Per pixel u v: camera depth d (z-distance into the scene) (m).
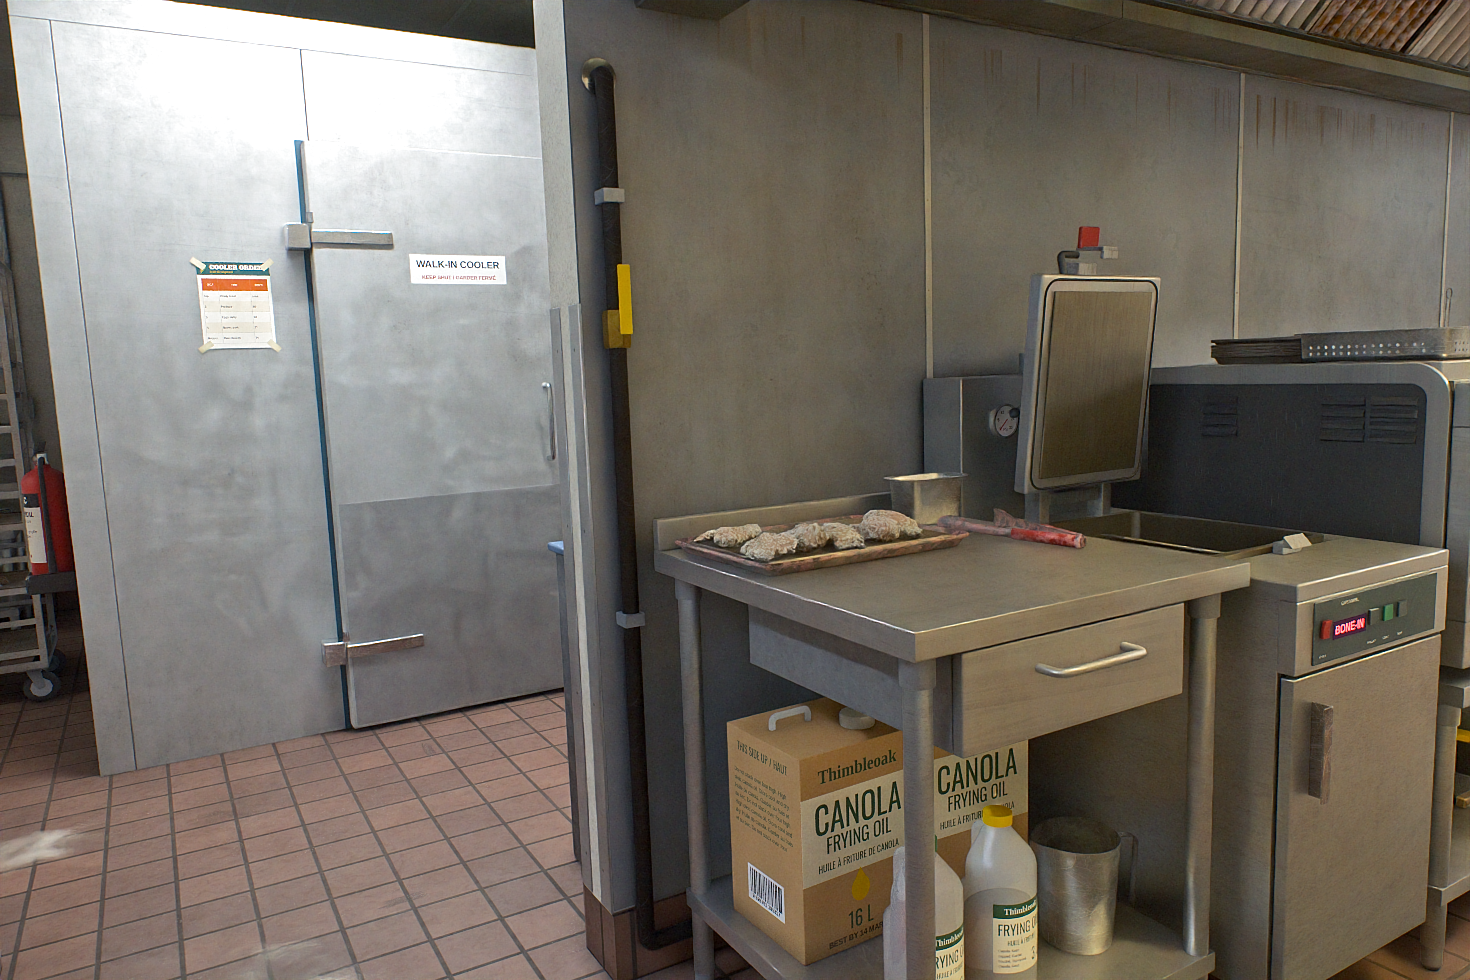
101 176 3.114
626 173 1.910
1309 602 1.613
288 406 3.442
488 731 3.554
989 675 1.364
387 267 3.484
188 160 3.227
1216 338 2.854
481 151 3.692
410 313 3.537
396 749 3.413
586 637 2.021
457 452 3.665
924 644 1.292
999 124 2.371
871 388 2.251
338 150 3.372
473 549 3.726
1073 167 2.507
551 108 1.916
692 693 1.927
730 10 1.897
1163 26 2.391
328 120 3.424
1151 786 1.870
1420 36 2.931
